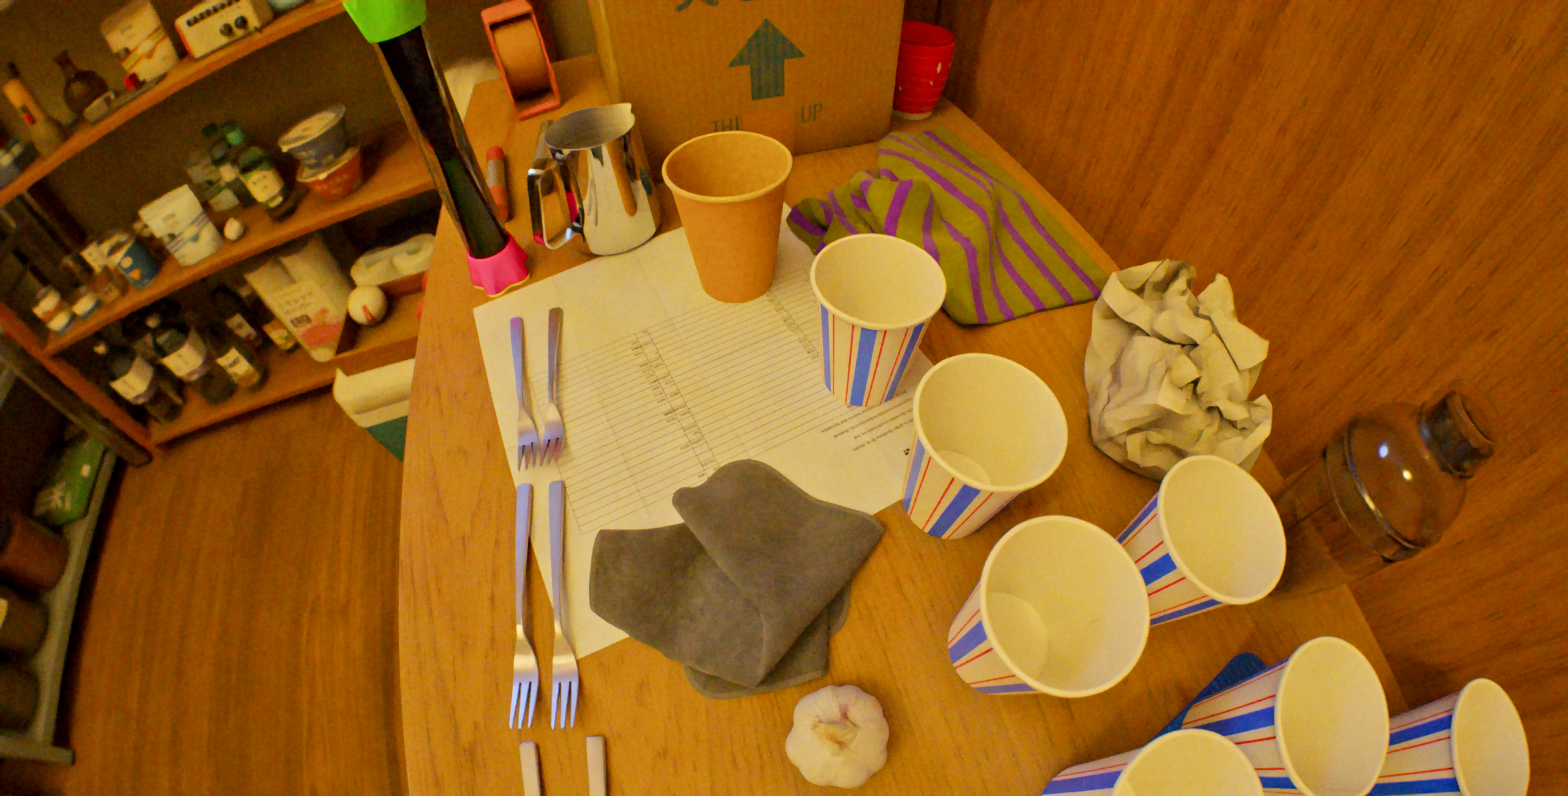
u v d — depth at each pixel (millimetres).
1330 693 186
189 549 1069
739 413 380
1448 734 143
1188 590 218
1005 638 279
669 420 378
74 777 659
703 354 411
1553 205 126
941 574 311
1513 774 118
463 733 260
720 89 480
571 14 1160
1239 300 376
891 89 533
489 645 290
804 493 342
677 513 339
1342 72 229
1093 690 186
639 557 294
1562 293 131
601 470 357
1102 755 243
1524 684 152
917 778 247
